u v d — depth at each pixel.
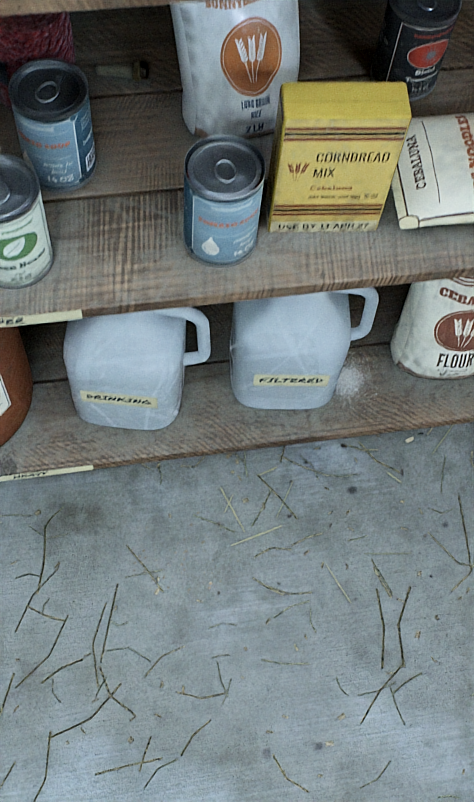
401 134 0.863
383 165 0.901
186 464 1.474
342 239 0.989
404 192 0.983
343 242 0.988
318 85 0.854
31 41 0.950
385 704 1.330
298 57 0.986
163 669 1.336
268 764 1.287
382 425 1.342
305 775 1.284
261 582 1.398
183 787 1.269
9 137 1.027
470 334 1.260
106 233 0.978
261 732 1.305
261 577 1.401
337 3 1.142
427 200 0.967
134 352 1.159
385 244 0.989
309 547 1.425
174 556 1.408
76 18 1.110
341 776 1.285
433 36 0.996
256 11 0.928
